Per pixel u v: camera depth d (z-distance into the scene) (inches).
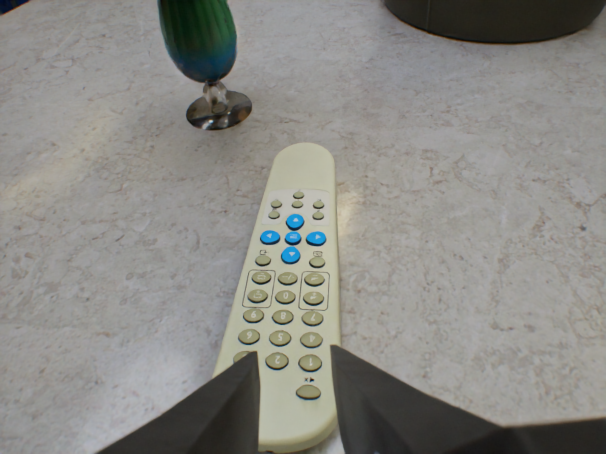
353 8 17.65
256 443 3.59
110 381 7.89
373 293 8.73
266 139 12.31
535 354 7.66
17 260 9.98
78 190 11.44
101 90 14.77
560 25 14.35
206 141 12.45
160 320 8.66
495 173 10.75
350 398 3.17
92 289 9.28
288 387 6.71
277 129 12.58
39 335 8.63
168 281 9.28
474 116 12.33
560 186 10.30
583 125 11.73
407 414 2.45
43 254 10.04
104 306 8.98
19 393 7.86
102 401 7.66
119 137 12.88
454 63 14.30
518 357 7.65
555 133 11.59
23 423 7.50
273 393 6.67
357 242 9.62
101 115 13.74
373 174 11.04
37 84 15.37
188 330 8.47
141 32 17.58
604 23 15.39
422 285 8.77
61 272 9.65
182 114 13.45
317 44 15.83
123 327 8.62
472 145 11.51
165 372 7.94
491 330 8.02
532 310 8.23
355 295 8.73
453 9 14.42
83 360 8.21
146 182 11.45
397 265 9.14
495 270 8.88
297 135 12.33
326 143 12.00
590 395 7.14
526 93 12.90
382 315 8.39
